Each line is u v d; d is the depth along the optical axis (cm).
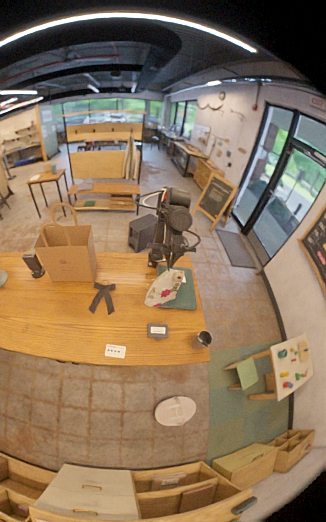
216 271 212.7
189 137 1067.3
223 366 143.1
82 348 71.5
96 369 145.9
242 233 268.0
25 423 107.9
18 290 87.1
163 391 133.9
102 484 58.2
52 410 120.1
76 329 76.4
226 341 158.7
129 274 94.3
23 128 400.0
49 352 69.6
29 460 82.8
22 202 314.7
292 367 88.8
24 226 262.6
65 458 91.5
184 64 150.8
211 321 172.8
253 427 95.9
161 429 112.3
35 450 91.8
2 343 69.6
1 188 302.2
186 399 115.7
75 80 367.0
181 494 43.1
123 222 263.6
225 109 188.0
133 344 73.1
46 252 70.2
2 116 468.0
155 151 571.6
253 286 199.9
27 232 252.7
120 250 228.5
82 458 93.5
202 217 284.7
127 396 132.0
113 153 209.6
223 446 91.2
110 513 25.8
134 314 81.3
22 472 66.6
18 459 79.3
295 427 65.0
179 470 76.7
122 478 68.0
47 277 92.4
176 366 147.2
